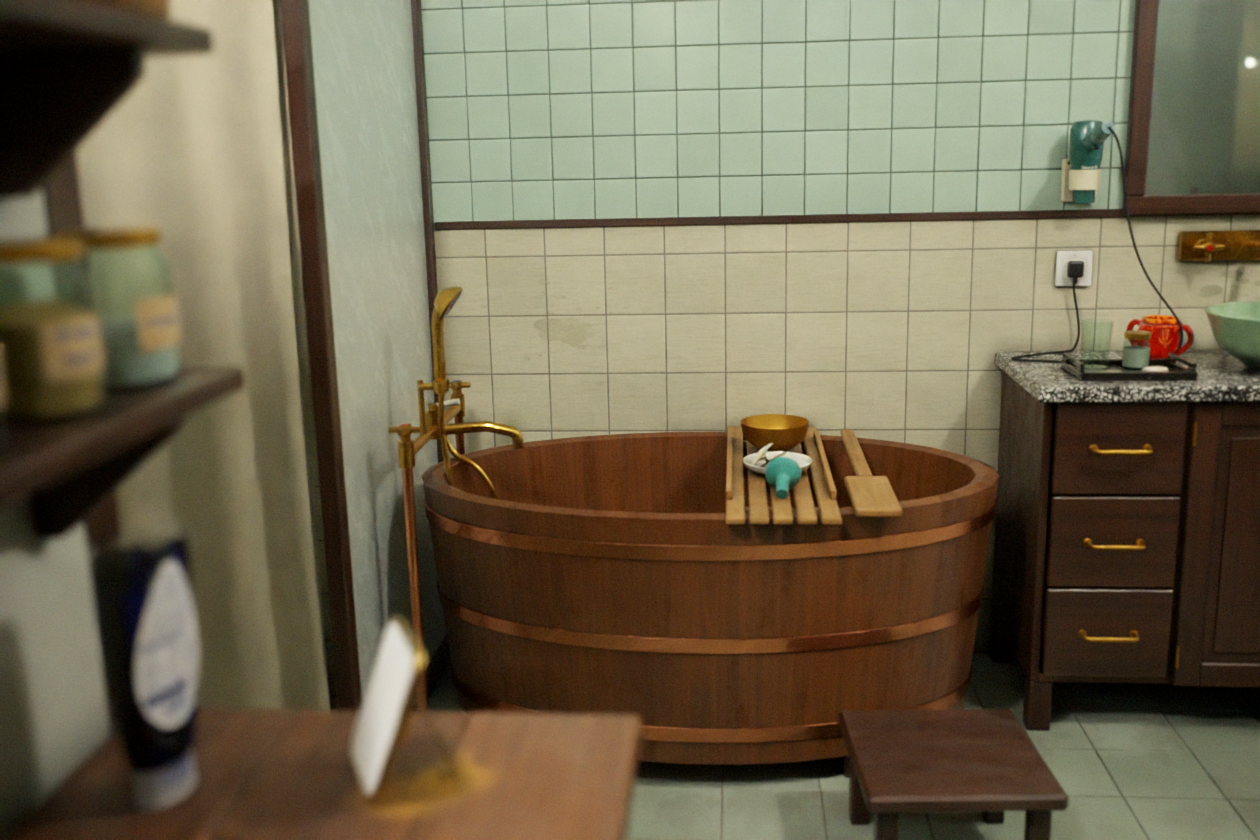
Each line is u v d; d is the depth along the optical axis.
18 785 1.076
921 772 2.178
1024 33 2.880
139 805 1.068
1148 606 2.680
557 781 1.097
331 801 1.073
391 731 1.057
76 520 1.099
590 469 3.083
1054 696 2.959
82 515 1.097
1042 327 3.022
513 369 3.160
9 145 1.028
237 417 2.315
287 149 2.248
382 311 2.692
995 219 2.970
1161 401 2.563
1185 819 2.414
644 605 2.467
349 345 2.461
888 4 2.892
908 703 2.583
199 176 2.215
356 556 2.500
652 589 2.454
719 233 3.039
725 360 3.108
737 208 3.026
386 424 2.719
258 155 2.199
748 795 2.543
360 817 1.046
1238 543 2.635
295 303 2.309
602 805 1.055
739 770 2.645
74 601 1.168
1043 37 2.879
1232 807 2.461
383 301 2.699
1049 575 2.685
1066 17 2.865
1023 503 2.819
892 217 2.989
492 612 2.614
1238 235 2.915
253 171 2.213
